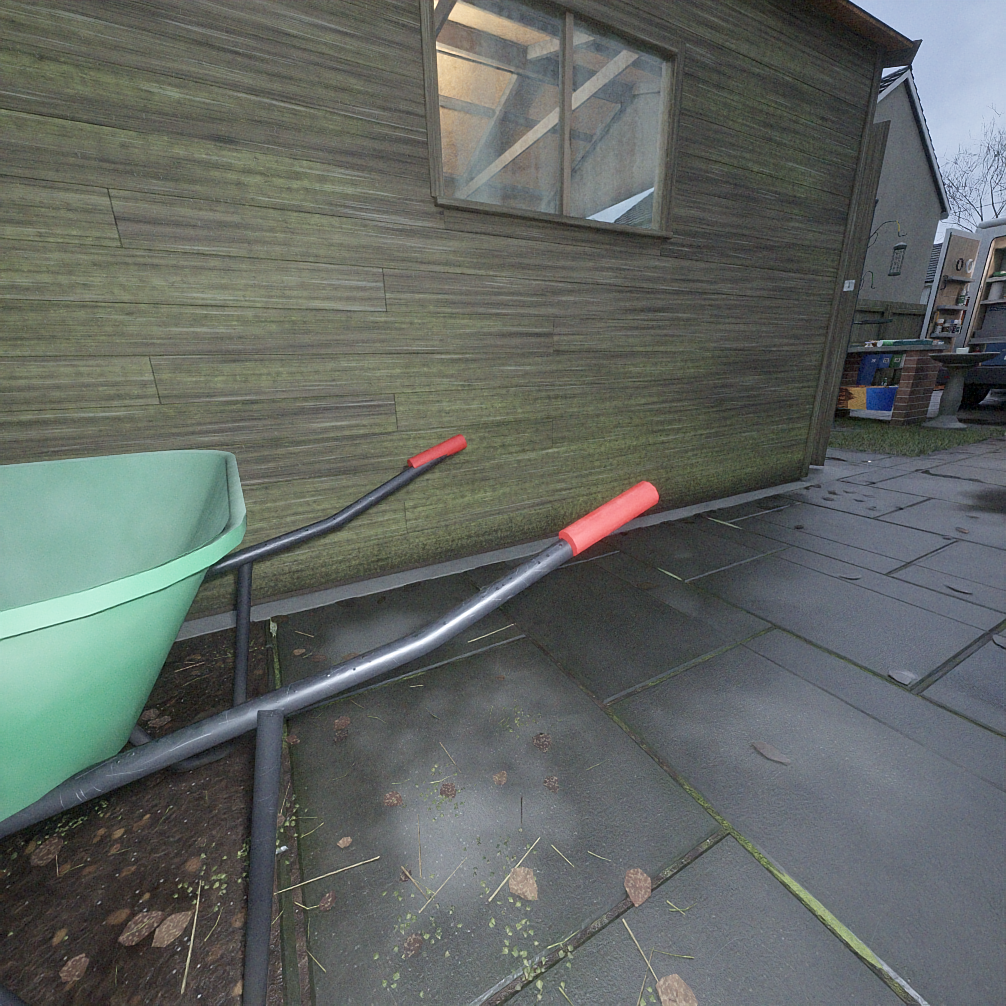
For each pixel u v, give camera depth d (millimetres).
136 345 1090
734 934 570
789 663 1077
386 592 1461
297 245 1193
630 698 977
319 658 1130
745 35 1689
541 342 1610
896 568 1551
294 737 889
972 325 6153
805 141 1975
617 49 2615
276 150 1123
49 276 992
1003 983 521
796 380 2386
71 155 962
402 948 564
